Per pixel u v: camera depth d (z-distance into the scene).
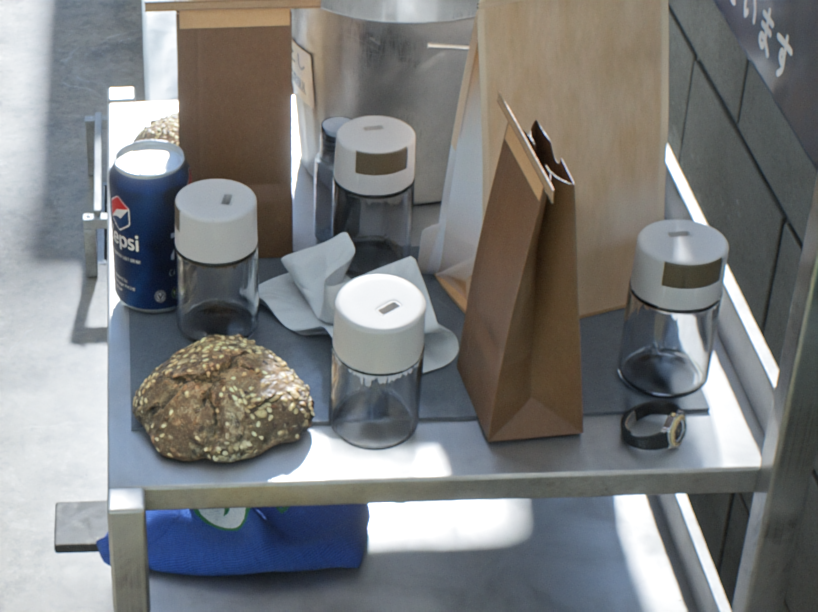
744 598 1.257
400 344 1.192
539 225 1.166
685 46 2.505
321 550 1.471
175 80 1.961
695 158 2.475
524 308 1.199
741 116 2.276
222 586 1.477
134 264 1.376
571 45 1.269
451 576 1.468
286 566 1.469
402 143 1.362
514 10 1.249
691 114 2.486
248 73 1.387
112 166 1.359
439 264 1.404
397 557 1.490
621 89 1.289
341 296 1.210
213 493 1.246
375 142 1.366
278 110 1.397
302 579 1.477
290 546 1.476
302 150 1.553
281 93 1.391
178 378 1.277
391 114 1.450
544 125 1.282
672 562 1.464
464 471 1.235
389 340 1.188
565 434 1.254
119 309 1.416
